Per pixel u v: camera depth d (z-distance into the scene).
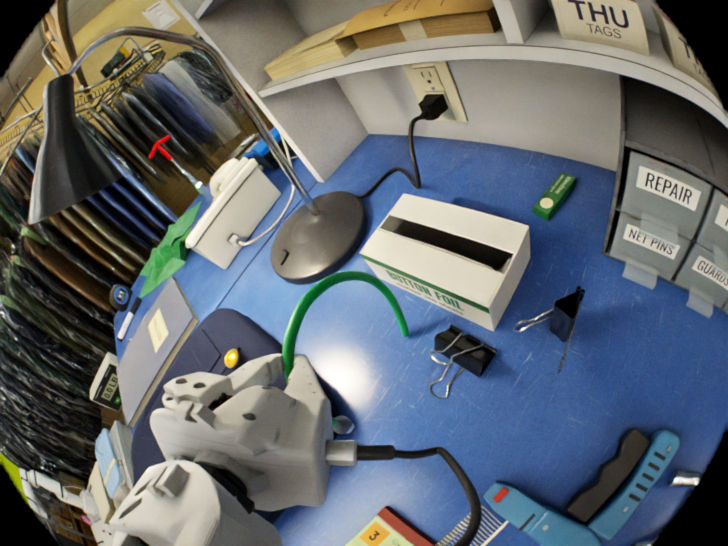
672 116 0.111
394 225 0.339
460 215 0.281
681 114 0.105
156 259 0.712
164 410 0.085
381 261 0.297
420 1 0.180
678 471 0.076
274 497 0.087
